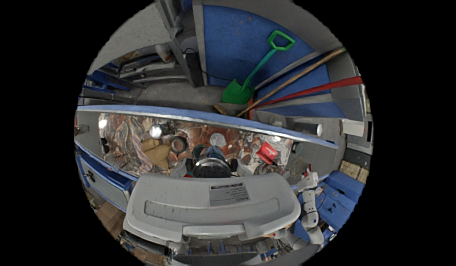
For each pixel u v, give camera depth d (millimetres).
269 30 223
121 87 768
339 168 2706
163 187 80
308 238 889
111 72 344
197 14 164
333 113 439
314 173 311
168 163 422
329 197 1271
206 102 1208
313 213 217
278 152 502
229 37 322
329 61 198
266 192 86
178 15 161
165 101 1118
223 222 60
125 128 350
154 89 1054
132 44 174
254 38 302
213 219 62
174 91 1114
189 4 389
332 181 1784
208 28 260
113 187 405
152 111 365
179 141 412
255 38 300
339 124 1912
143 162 382
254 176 109
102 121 297
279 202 73
